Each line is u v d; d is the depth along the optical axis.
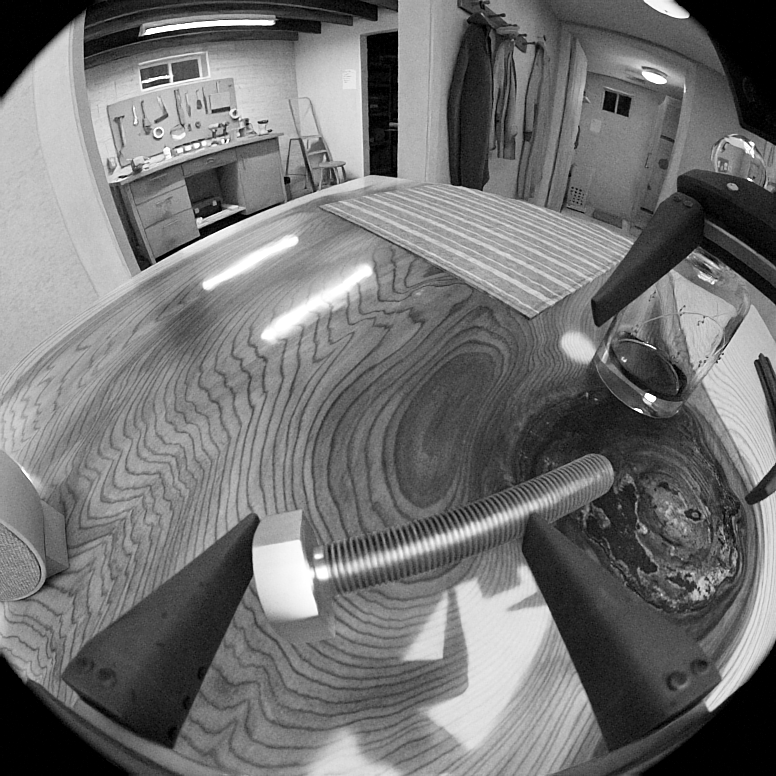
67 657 0.084
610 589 0.053
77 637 0.098
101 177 0.388
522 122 1.576
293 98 2.853
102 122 1.649
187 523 0.164
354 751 0.085
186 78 4.323
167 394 0.237
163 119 2.109
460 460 0.199
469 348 0.273
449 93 0.876
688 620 0.105
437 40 0.690
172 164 2.077
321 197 0.614
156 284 0.378
